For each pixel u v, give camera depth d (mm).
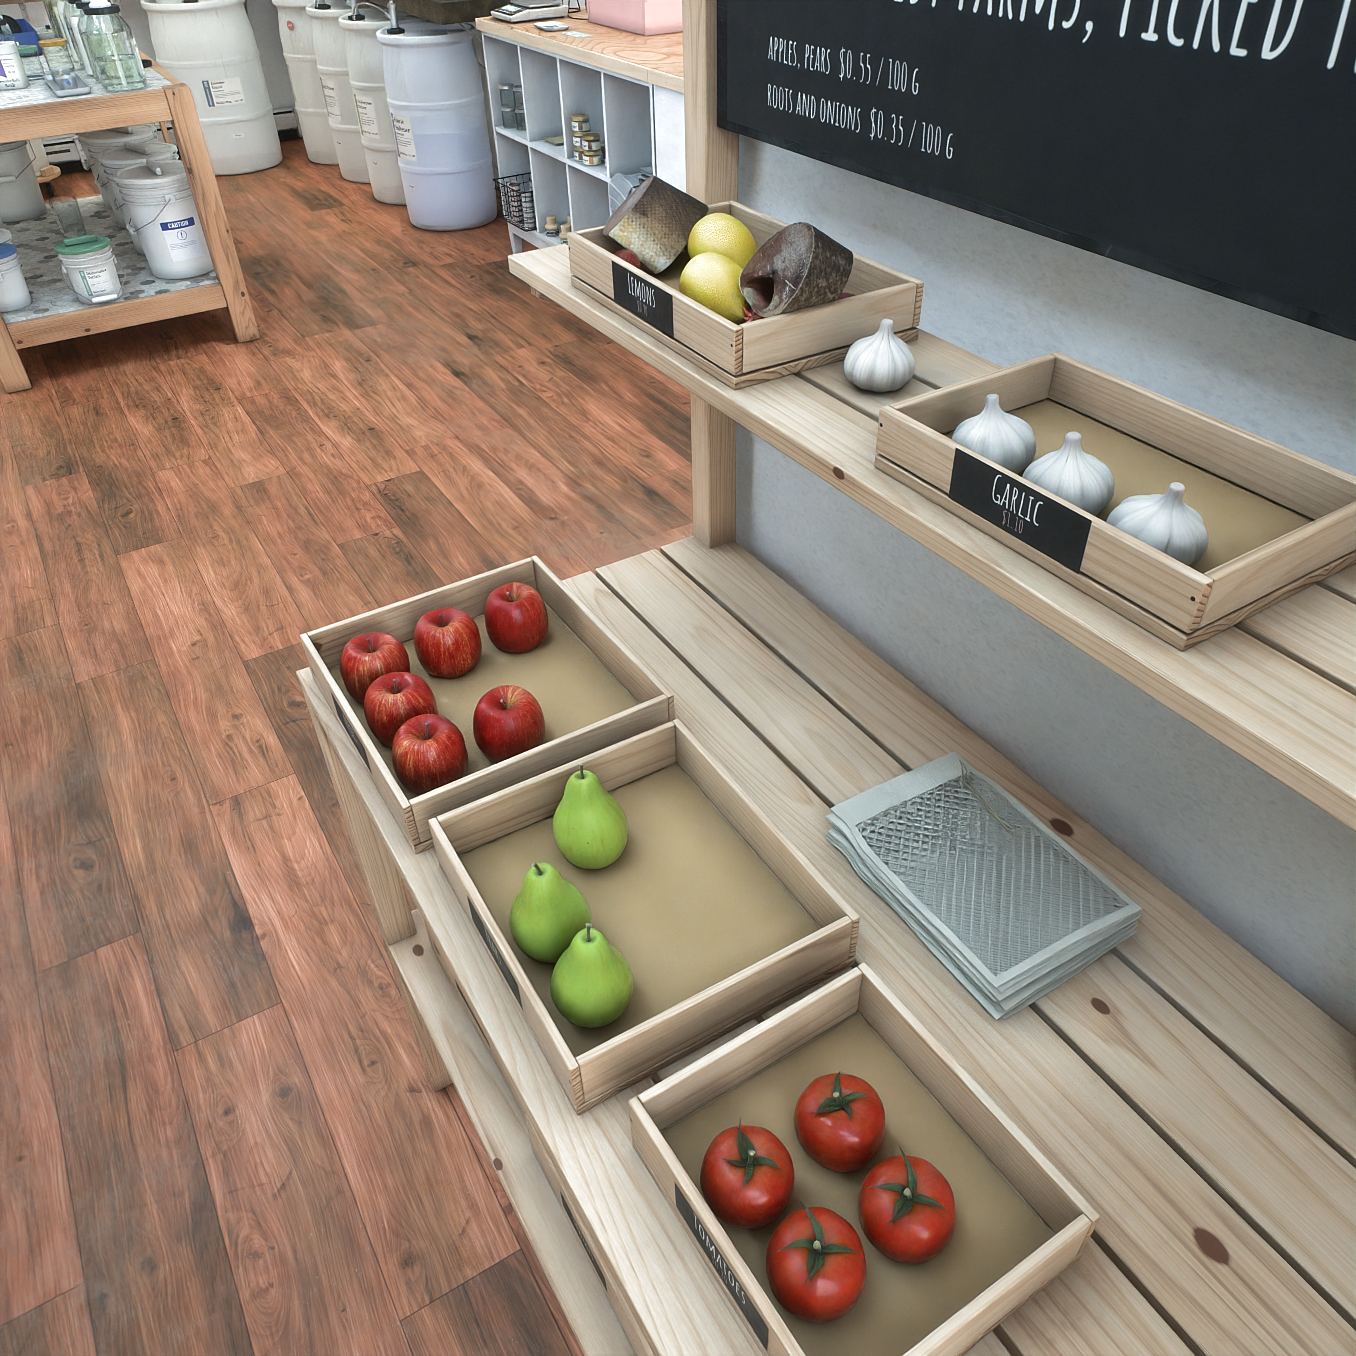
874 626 1297
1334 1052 860
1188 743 941
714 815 1063
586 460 3558
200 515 3339
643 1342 1068
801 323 861
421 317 4609
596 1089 827
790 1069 847
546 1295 1559
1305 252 664
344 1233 1634
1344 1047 863
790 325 857
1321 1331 705
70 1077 1850
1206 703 555
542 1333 1520
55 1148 1751
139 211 4171
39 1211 1672
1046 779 1122
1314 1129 818
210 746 2503
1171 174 721
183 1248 1623
